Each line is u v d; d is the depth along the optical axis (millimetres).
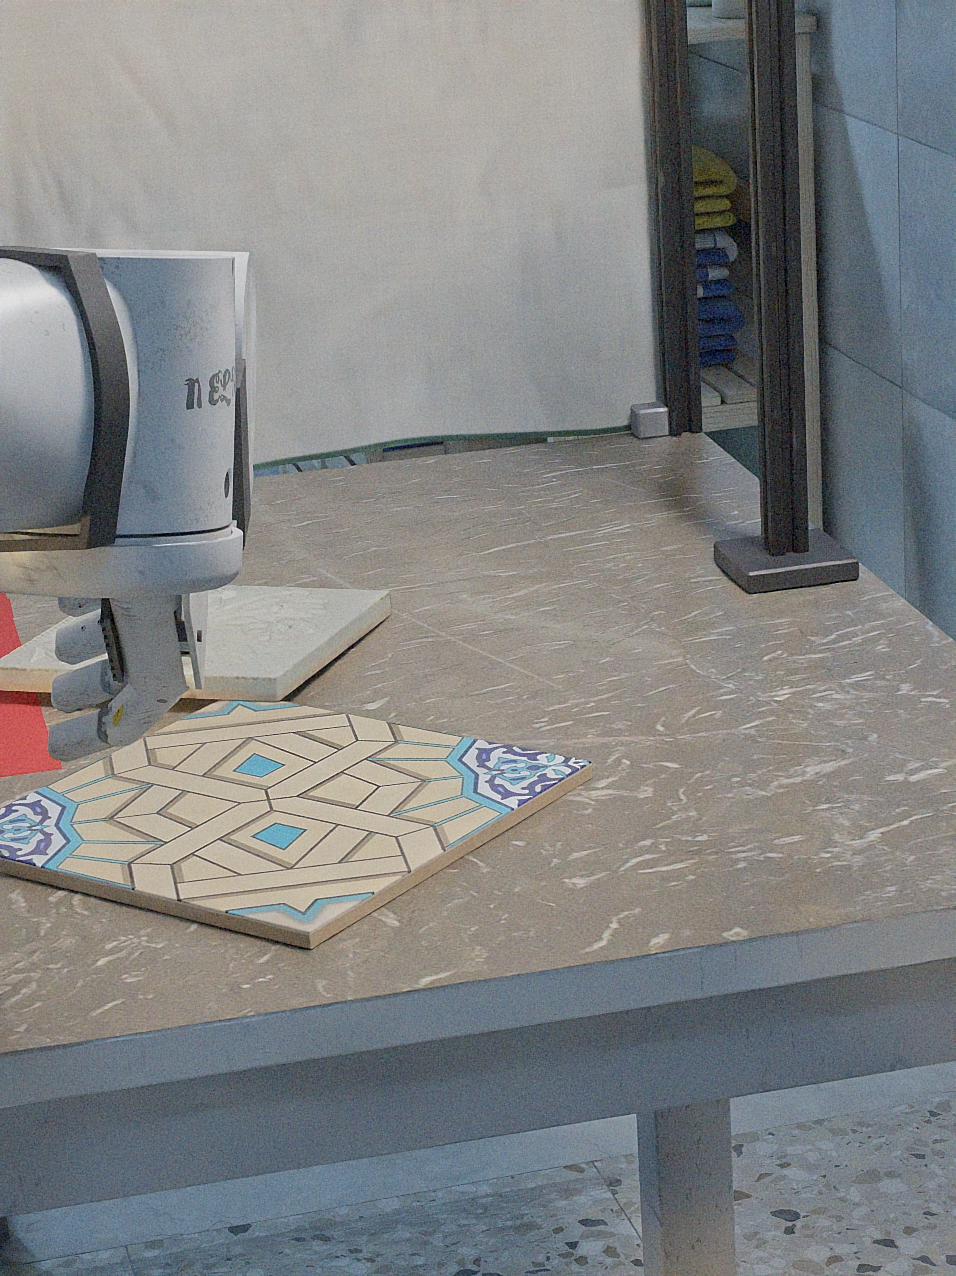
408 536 1704
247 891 1233
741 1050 1207
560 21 1805
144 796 1337
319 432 1860
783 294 1552
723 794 1320
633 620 1545
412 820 1293
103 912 1241
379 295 1850
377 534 1711
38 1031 1141
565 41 1808
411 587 1617
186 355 858
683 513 1714
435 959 1180
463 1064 1181
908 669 1454
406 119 1821
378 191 1830
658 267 1846
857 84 3042
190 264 855
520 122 1823
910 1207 2526
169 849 1278
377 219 1835
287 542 1707
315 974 1174
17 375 799
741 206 3352
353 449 1871
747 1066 1209
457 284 1855
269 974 1176
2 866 1284
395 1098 1179
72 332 824
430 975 1167
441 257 1850
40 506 827
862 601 1552
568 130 1824
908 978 1214
